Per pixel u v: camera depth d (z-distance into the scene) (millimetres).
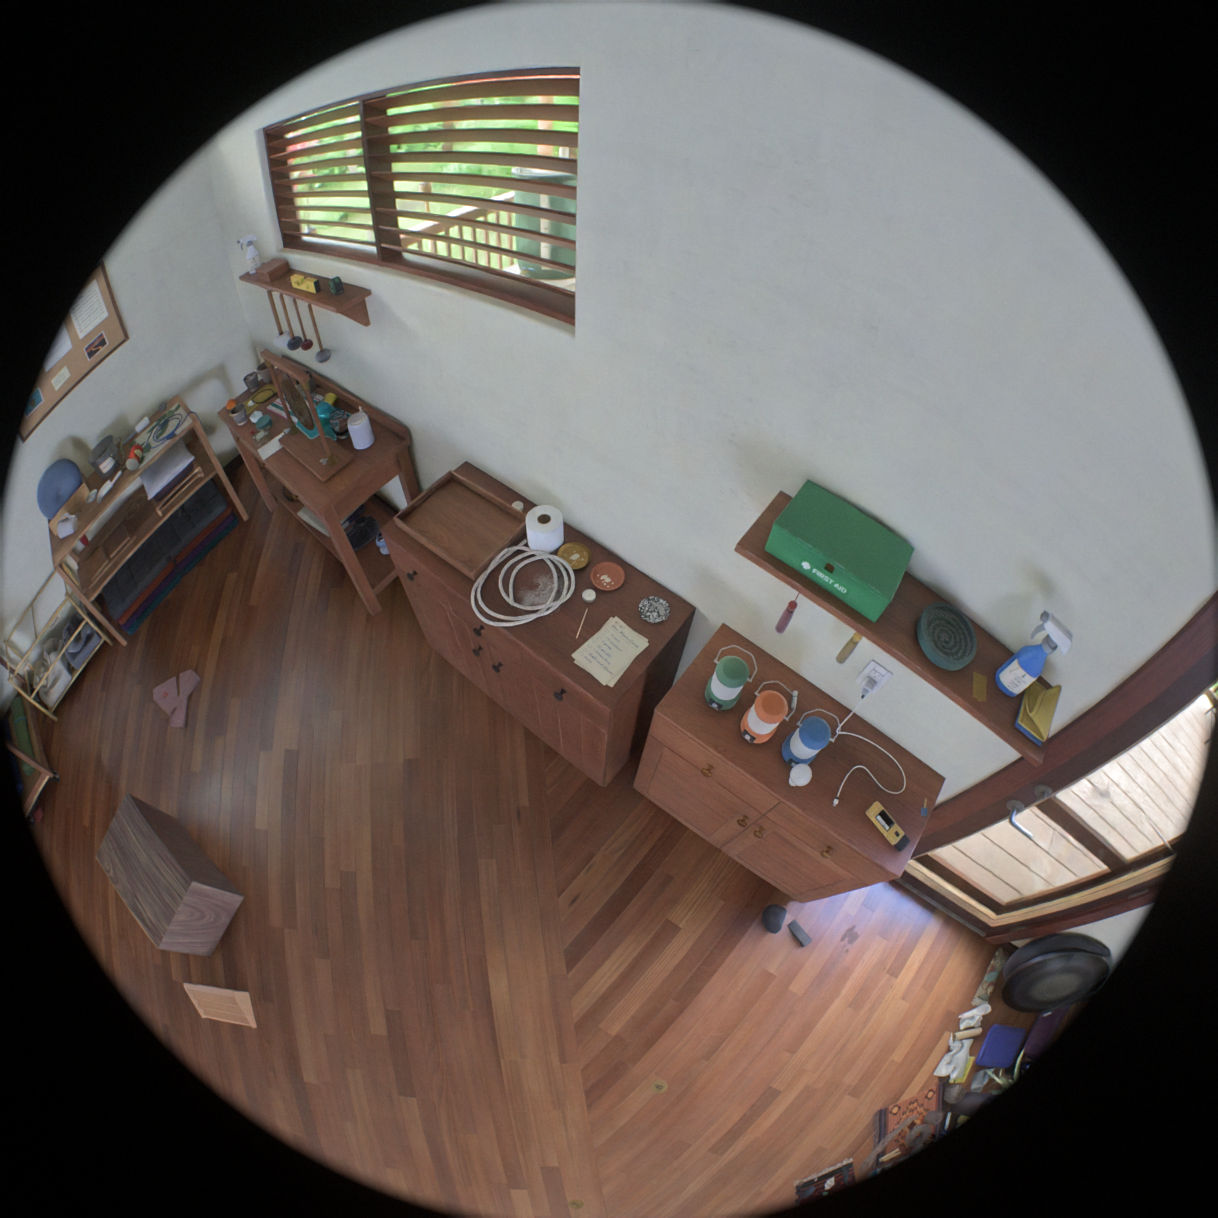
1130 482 570
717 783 1591
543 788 2230
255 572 2731
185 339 2255
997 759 1202
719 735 1473
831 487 1079
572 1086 1560
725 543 1419
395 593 2689
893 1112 1376
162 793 2020
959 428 786
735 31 458
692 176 756
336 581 2715
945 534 949
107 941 1495
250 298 2312
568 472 1647
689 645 1871
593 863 2075
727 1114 1478
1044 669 938
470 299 1362
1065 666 887
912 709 1334
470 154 1003
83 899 1573
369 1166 1193
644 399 1252
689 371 1110
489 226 1180
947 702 1224
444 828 2115
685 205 814
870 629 999
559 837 2126
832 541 995
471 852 2071
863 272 711
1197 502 459
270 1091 1321
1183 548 525
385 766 2235
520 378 1476
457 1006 1721
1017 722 887
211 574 2716
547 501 1833
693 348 1060
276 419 2227
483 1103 1485
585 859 2083
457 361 1599
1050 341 552
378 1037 1599
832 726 1491
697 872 2064
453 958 1831
